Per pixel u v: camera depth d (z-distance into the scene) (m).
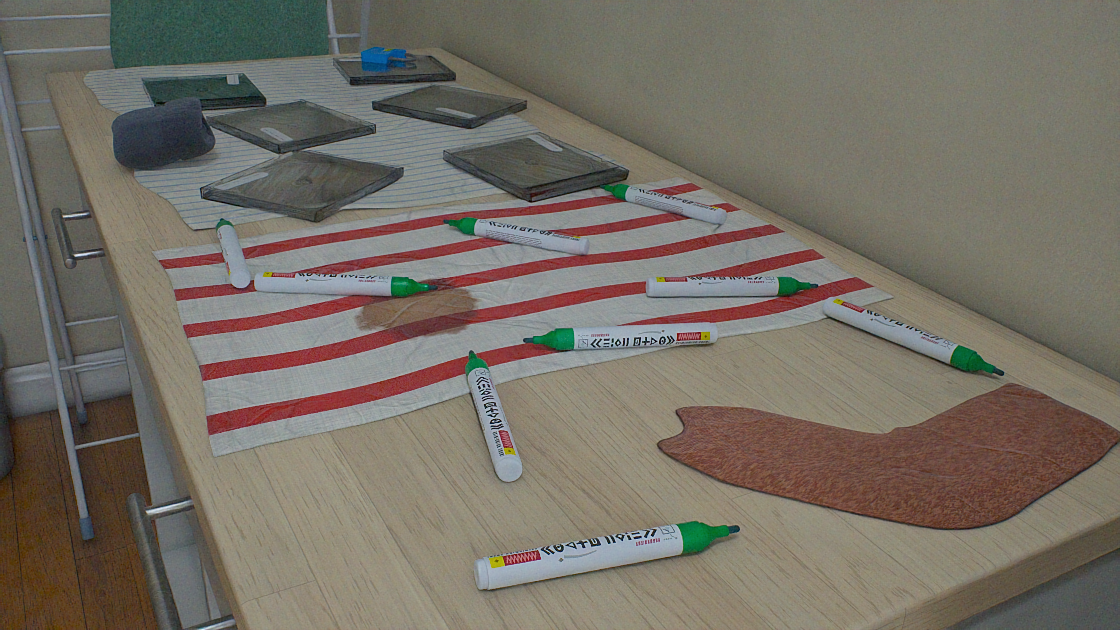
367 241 0.819
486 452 0.551
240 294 0.719
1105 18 0.620
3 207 1.946
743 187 0.964
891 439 0.570
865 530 0.501
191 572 1.609
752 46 0.914
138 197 0.894
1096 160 0.642
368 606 0.439
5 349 2.056
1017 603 0.519
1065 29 0.644
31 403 2.110
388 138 1.088
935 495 0.523
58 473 1.935
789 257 0.821
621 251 0.820
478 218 0.876
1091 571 0.548
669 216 0.900
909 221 0.789
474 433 0.567
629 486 0.527
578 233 0.853
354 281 0.716
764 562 0.476
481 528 0.491
